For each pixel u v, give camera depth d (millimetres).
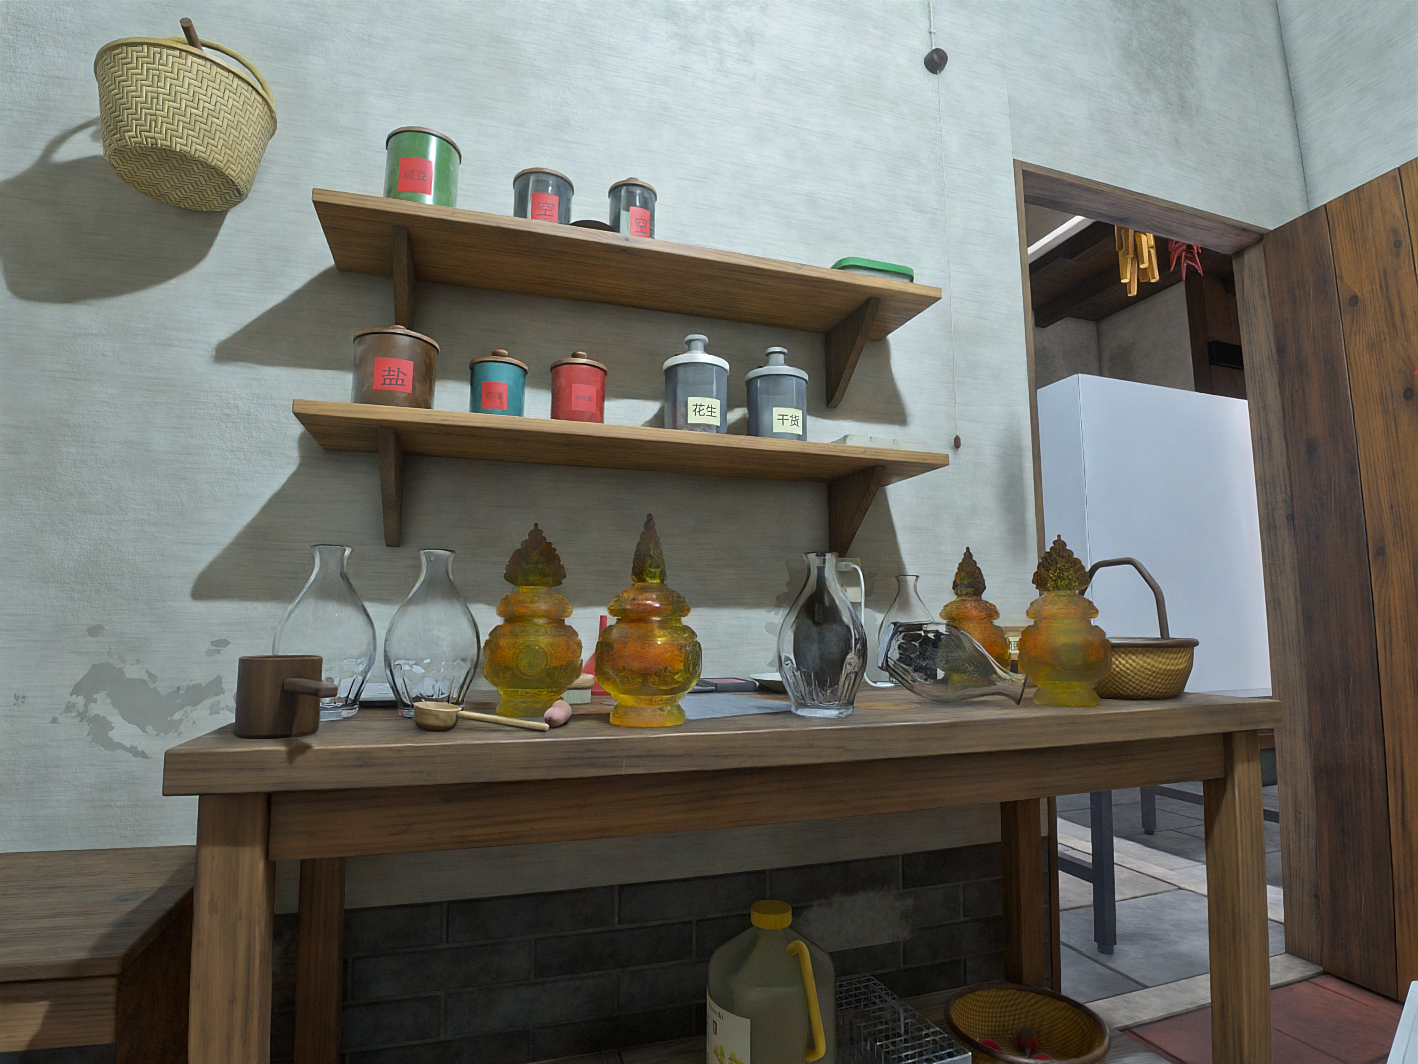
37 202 1120
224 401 1176
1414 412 1648
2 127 1114
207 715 1119
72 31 1160
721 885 1337
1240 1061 968
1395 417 1688
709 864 1336
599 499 1351
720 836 1348
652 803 769
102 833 1057
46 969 660
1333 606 1815
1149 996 1707
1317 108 2092
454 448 1203
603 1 1470
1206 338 4206
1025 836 1418
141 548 1116
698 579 1392
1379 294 1725
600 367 1206
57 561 1078
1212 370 4175
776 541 1450
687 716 870
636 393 1396
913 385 1593
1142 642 1036
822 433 1510
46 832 1034
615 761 725
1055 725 893
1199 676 2145
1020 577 1623
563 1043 1221
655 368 1413
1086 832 3135
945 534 1574
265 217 1226
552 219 1206
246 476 1174
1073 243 3904
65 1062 662
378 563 1222
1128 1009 1651
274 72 1256
